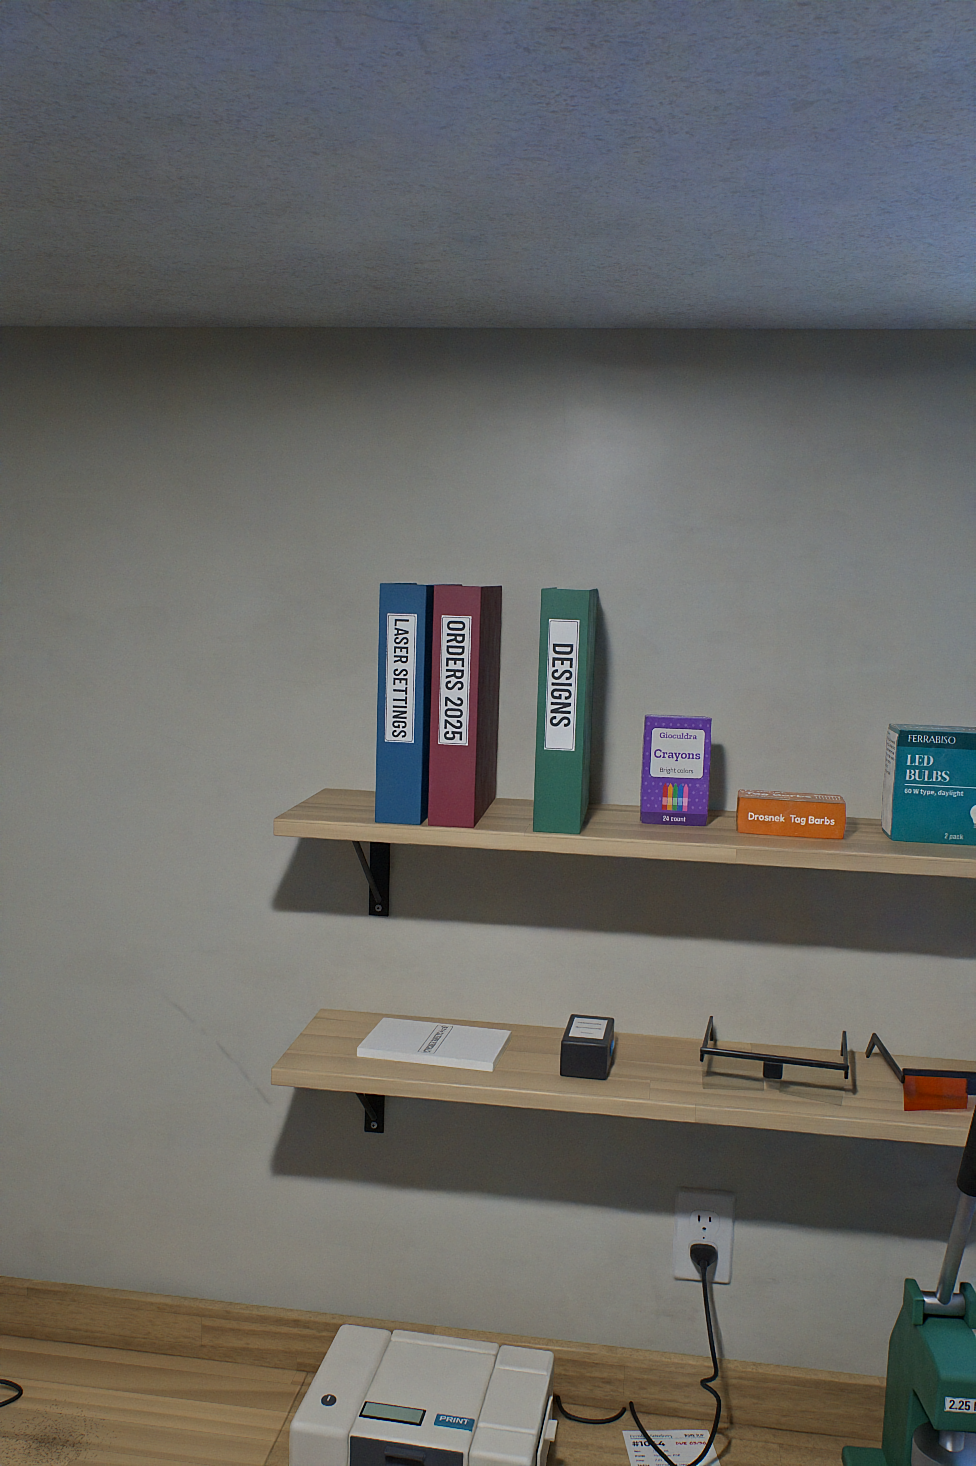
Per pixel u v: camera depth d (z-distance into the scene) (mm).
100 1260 1669
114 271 1233
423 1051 1421
